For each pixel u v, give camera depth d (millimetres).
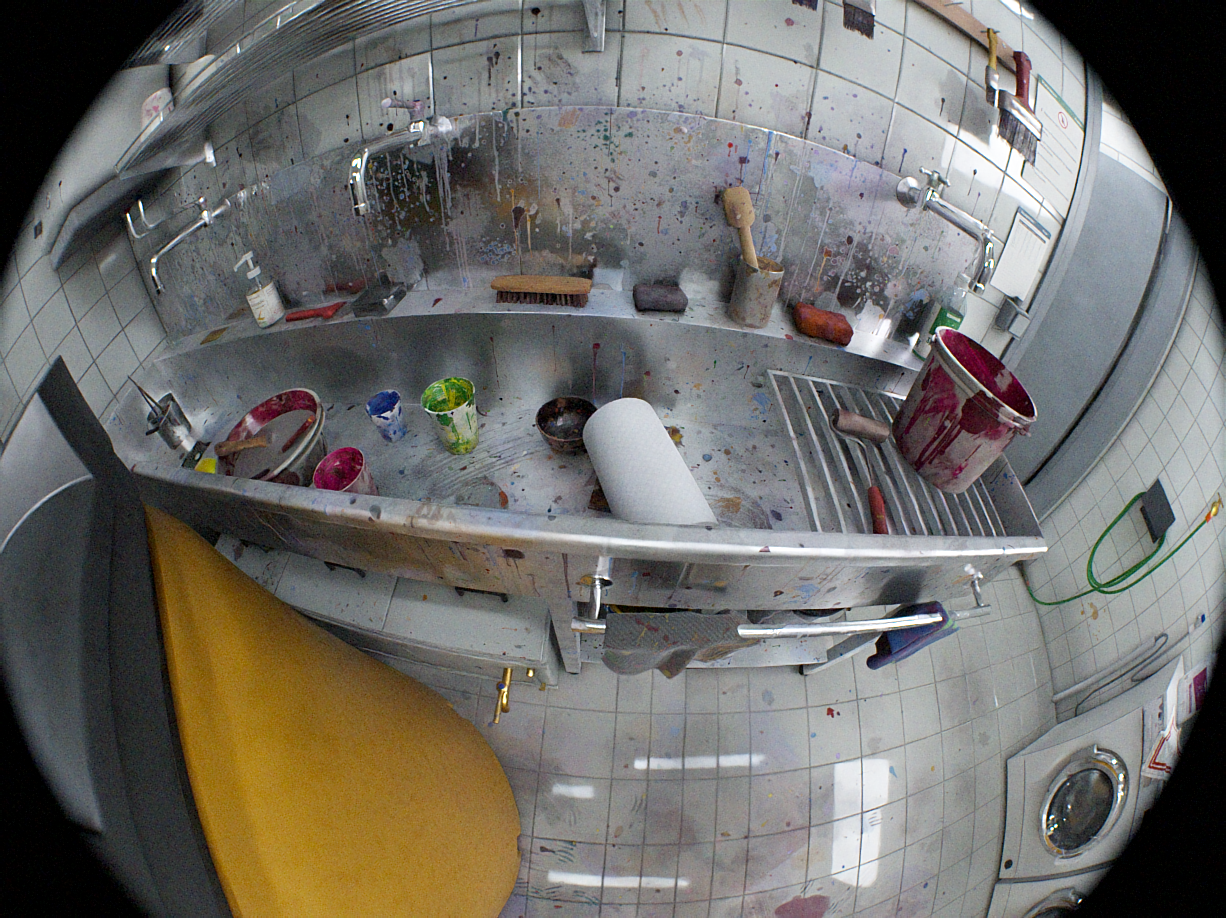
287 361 675
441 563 480
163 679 128
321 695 323
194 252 487
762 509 642
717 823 784
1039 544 349
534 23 295
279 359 669
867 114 342
